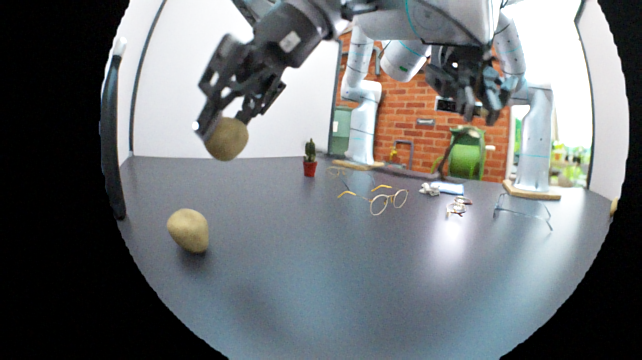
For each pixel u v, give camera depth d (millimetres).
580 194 330
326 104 1147
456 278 155
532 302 73
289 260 175
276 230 235
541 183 415
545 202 351
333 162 881
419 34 219
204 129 136
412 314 110
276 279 138
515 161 4958
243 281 120
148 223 113
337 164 866
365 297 134
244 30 655
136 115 306
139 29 186
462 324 86
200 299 69
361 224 296
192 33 462
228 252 154
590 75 363
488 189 543
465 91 167
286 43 160
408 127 1853
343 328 93
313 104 1055
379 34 272
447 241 242
